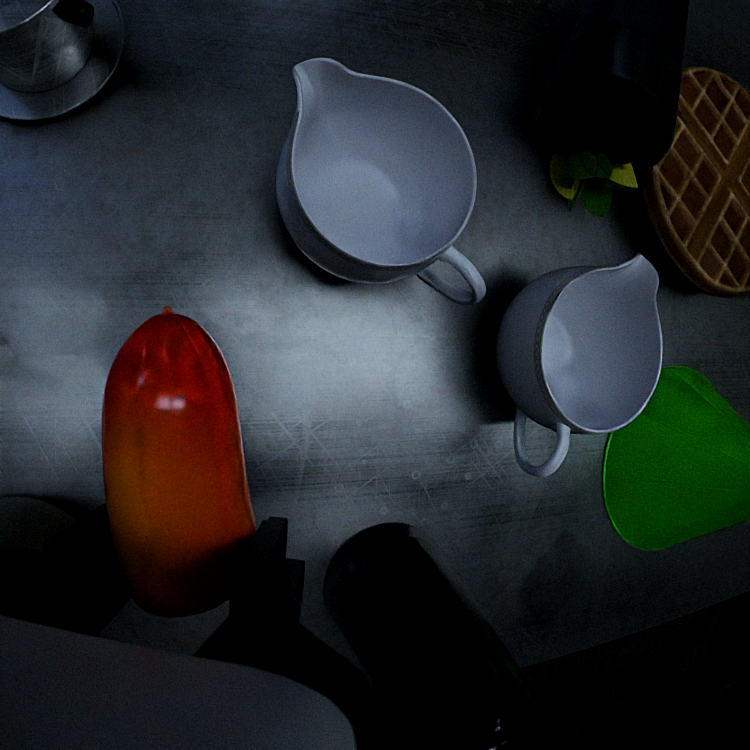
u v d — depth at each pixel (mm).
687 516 299
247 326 255
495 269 296
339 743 54
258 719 54
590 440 326
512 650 320
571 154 276
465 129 285
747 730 1304
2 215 214
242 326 255
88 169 225
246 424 258
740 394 375
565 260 311
